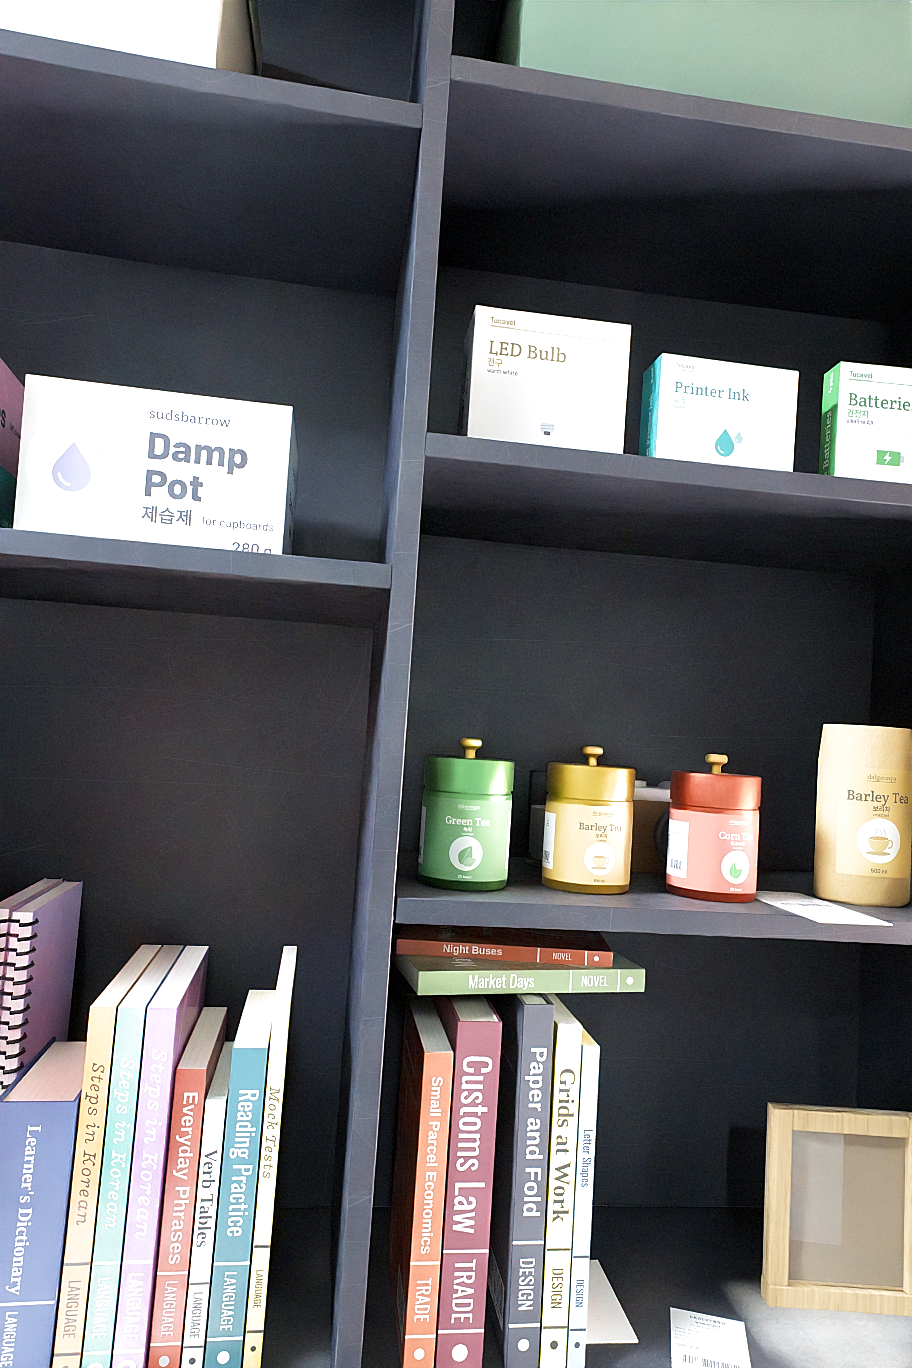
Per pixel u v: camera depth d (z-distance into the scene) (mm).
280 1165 915
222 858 919
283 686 934
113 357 925
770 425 781
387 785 675
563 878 754
